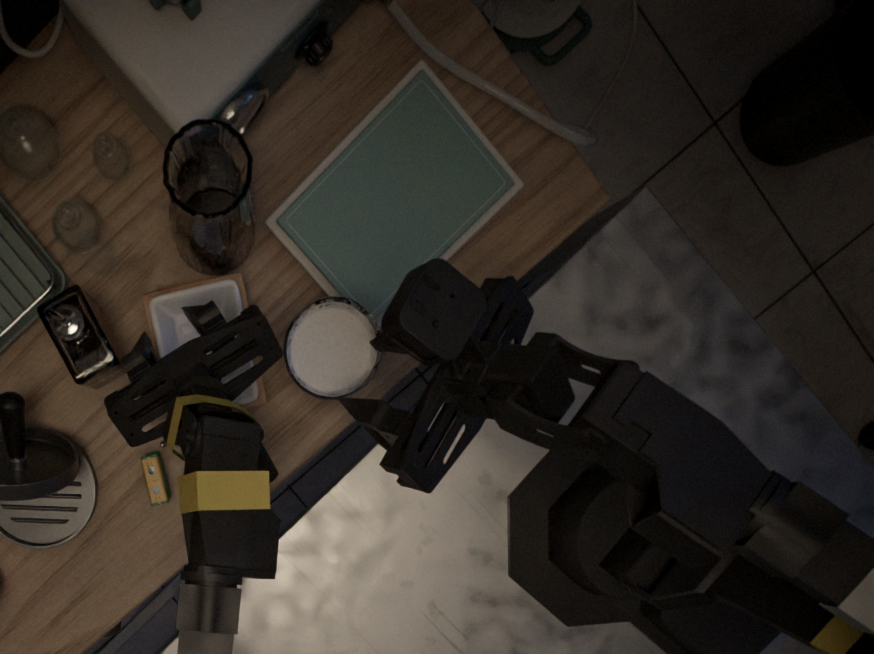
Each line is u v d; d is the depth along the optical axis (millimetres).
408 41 763
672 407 475
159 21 662
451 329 488
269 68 695
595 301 812
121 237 810
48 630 910
